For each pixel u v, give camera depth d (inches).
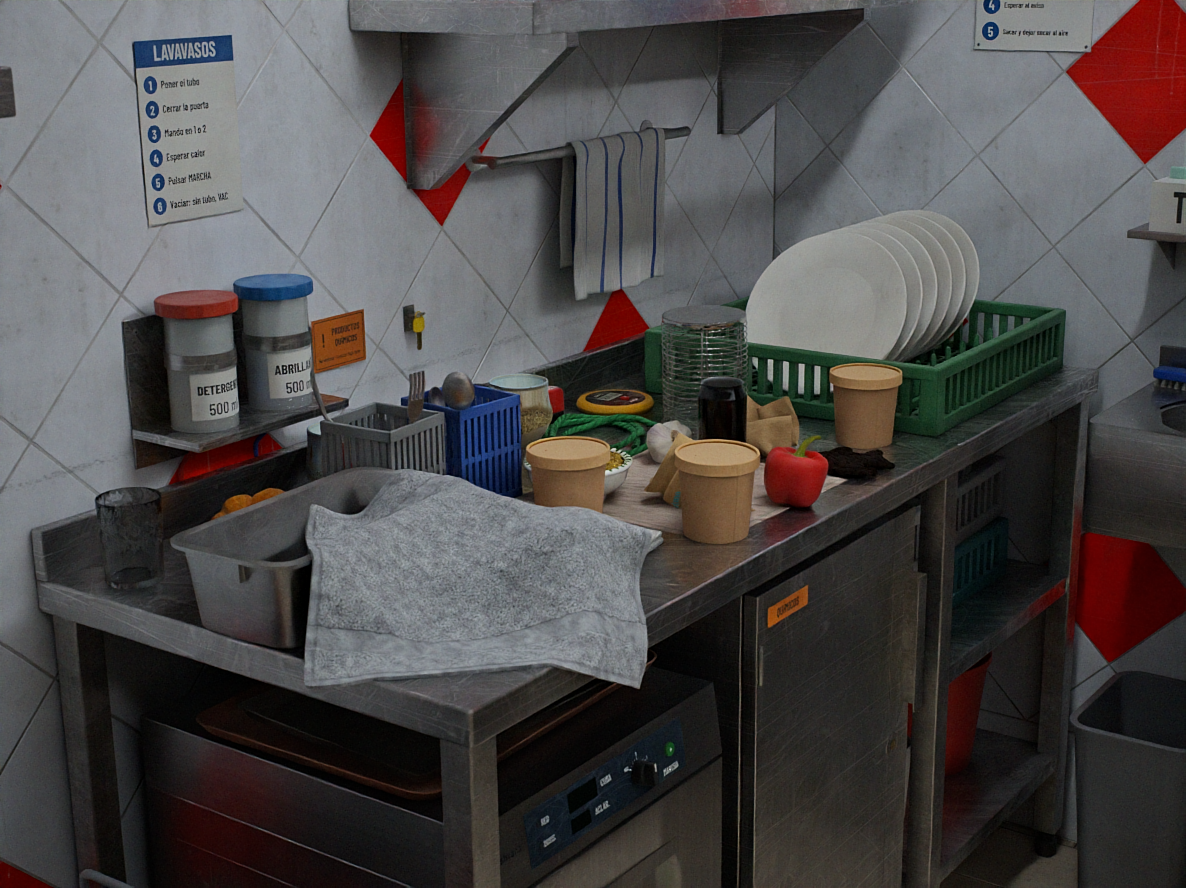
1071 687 122.99
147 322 82.33
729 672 87.03
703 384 93.21
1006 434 103.49
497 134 101.33
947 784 117.17
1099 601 120.29
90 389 80.47
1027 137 115.78
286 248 89.18
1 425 76.86
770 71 117.17
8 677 79.17
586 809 76.84
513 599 71.94
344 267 92.75
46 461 79.09
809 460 86.58
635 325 115.78
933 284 108.53
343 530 79.35
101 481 81.78
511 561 72.42
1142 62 110.34
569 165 104.25
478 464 87.49
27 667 79.94
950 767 118.08
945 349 116.86
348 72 90.84
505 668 68.70
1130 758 109.55
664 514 86.96
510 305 104.74
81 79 77.55
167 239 82.81
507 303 104.42
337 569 69.94
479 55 91.21
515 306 105.09
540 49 88.87
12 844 80.76
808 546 85.17
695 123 118.04
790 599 87.85
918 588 97.15
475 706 65.58
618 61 109.84
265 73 86.23
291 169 88.60
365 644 69.44
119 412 82.03
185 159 82.82
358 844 75.12
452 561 73.00
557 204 106.95
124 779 85.66
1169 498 102.15
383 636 69.73
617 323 114.05
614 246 107.27
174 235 83.11
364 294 94.30
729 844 89.53
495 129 92.69
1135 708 119.15
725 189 122.31
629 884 80.31
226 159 84.87
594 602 71.63
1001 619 110.26
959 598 112.63
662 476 87.56
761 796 88.52
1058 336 113.71
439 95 93.37
